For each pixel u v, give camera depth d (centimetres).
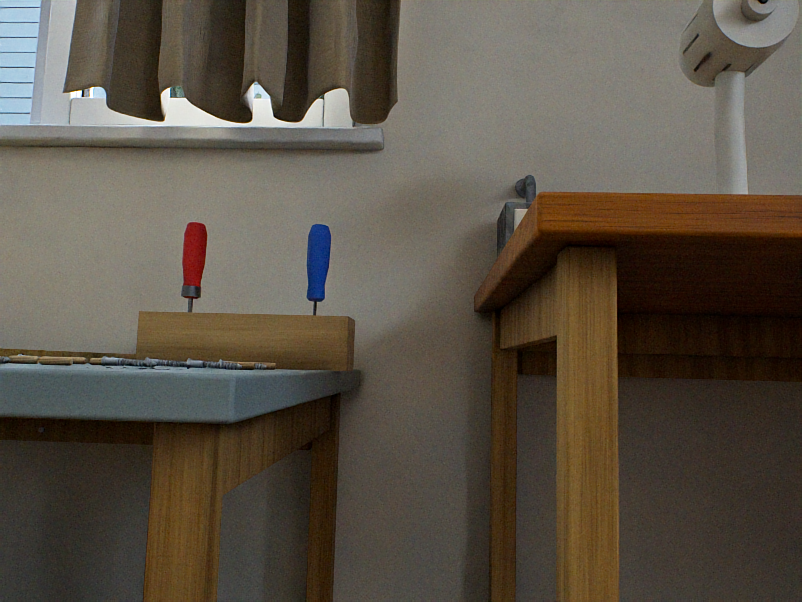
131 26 109.4
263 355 77.2
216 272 111.9
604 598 45.1
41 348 111.9
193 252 81.1
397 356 108.9
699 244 46.6
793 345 99.9
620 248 48.9
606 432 46.3
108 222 113.8
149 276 112.4
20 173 115.5
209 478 42.5
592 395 46.6
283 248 111.8
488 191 111.3
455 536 105.3
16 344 112.1
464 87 113.5
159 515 41.6
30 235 114.2
